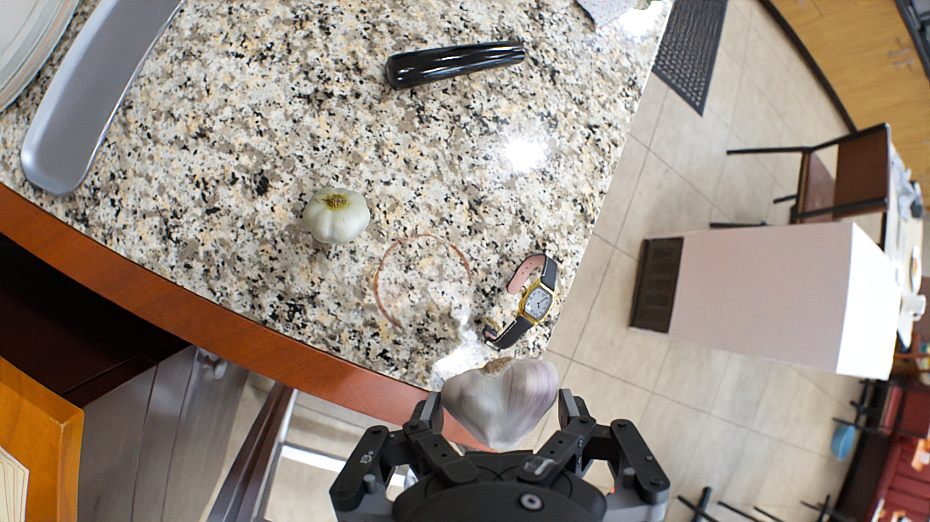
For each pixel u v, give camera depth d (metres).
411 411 0.329
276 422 0.509
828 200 1.475
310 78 0.277
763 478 2.150
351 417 1.154
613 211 1.510
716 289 1.184
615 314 1.538
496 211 0.352
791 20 1.927
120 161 0.214
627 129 0.407
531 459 0.153
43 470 0.120
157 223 0.234
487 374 0.227
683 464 1.779
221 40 0.240
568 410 0.210
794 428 2.270
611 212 1.506
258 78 0.259
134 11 0.196
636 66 0.410
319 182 0.289
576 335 1.469
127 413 0.242
